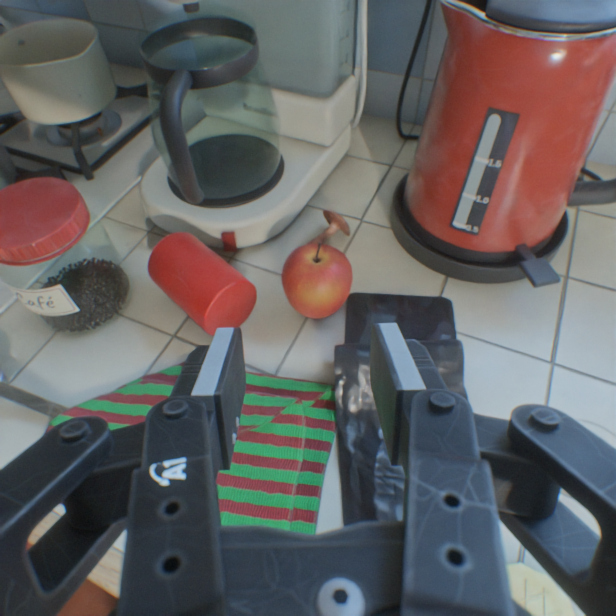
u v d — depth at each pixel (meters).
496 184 0.369
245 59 0.376
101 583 0.302
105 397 0.377
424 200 0.426
